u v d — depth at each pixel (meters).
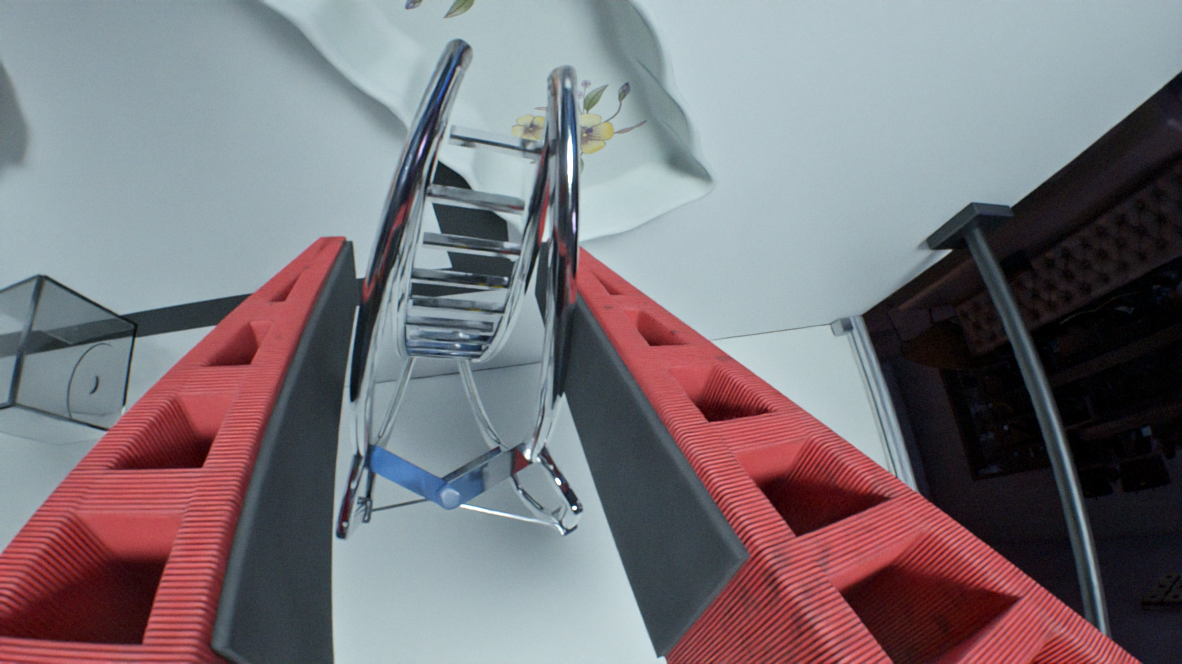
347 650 0.318
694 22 0.142
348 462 0.381
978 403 4.368
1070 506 0.254
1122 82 0.179
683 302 0.387
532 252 0.059
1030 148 0.243
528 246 0.058
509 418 0.431
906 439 5.612
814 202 0.274
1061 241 1.513
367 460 0.062
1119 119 0.214
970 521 4.736
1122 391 2.814
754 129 0.202
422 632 0.341
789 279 0.386
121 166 0.117
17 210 0.104
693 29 0.145
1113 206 1.257
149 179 0.129
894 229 0.330
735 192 0.249
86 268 0.153
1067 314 1.682
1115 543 2.818
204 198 0.151
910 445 5.590
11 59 0.061
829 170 0.243
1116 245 1.293
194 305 0.216
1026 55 0.164
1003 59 0.167
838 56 0.164
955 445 4.977
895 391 5.849
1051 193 1.224
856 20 0.146
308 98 0.130
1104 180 1.081
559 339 0.052
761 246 0.318
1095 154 1.034
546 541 0.396
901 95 0.189
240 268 0.202
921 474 5.463
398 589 0.351
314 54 0.116
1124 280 1.296
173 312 0.215
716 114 0.189
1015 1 0.134
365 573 0.349
